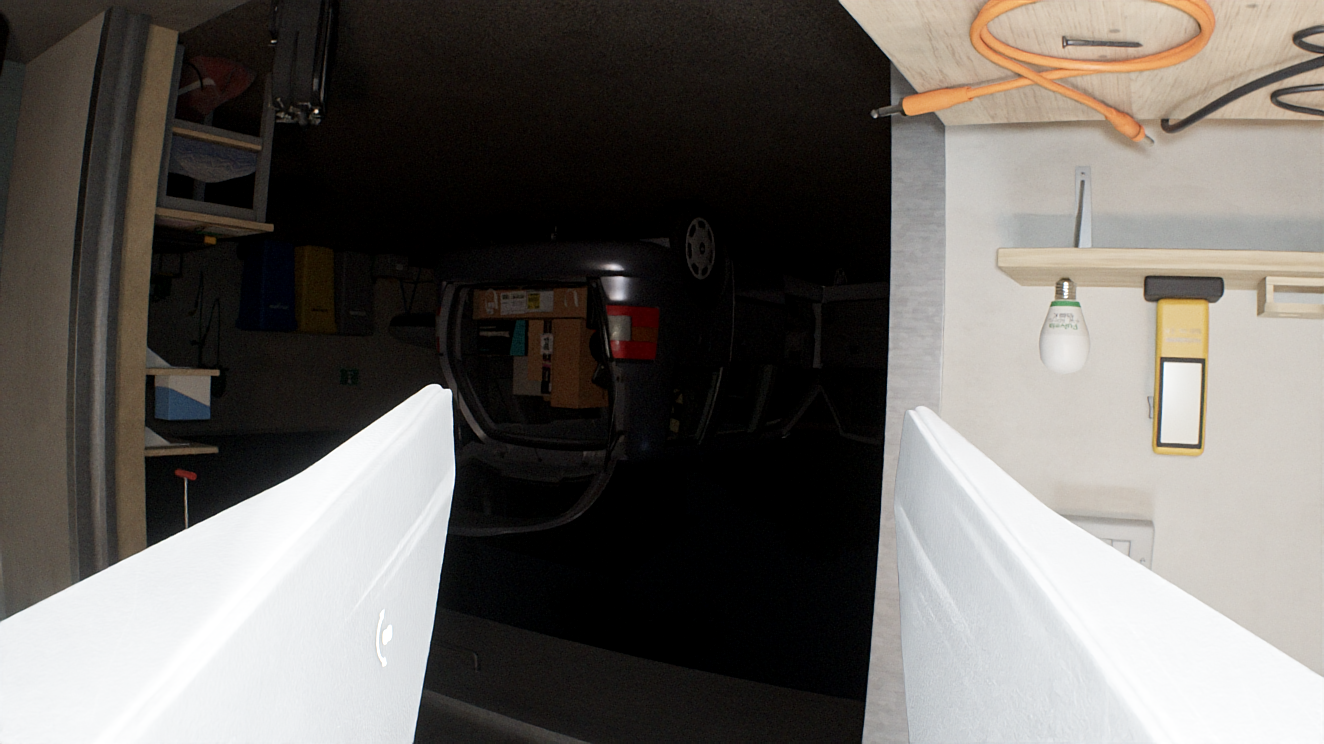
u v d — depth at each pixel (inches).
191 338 313.89
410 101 144.02
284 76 88.40
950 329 43.45
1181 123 20.76
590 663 86.33
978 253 42.75
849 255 324.33
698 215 229.67
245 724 2.11
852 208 230.42
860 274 384.97
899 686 44.22
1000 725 2.62
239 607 2.15
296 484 2.86
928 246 44.05
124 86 97.62
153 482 392.95
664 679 82.46
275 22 87.93
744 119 151.65
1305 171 34.41
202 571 2.27
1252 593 35.44
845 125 151.52
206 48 112.59
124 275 101.49
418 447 3.49
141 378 104.39
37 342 100.61
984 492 3.04
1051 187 40.87
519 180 210.88
